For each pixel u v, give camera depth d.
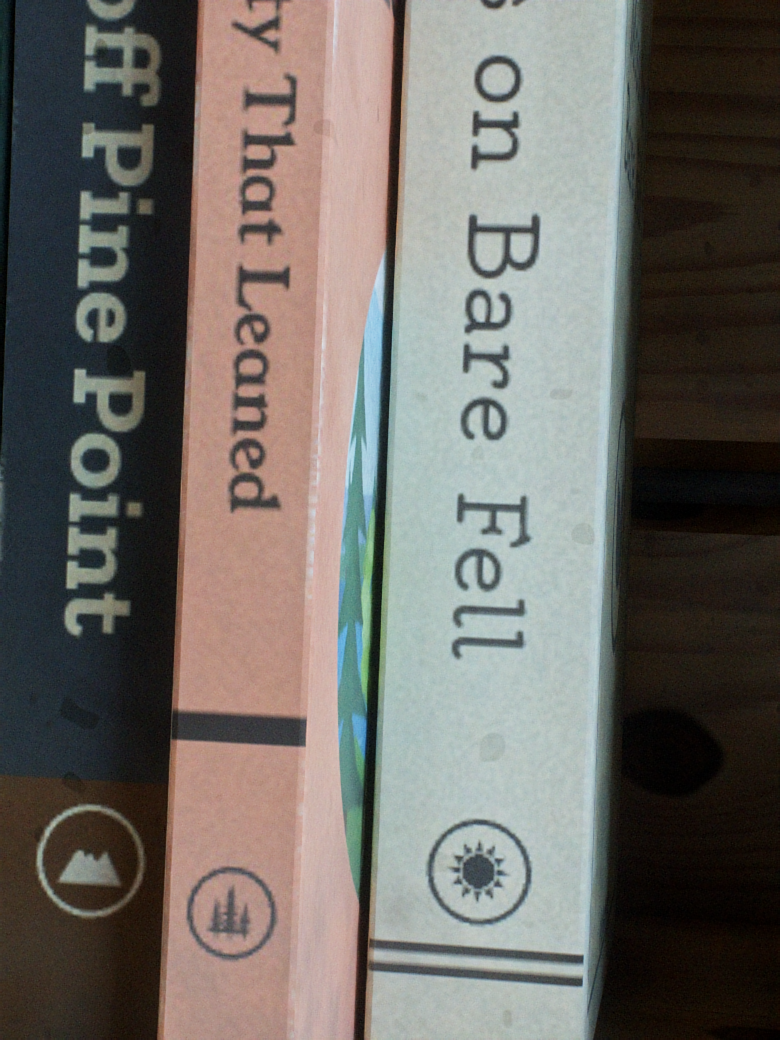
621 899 0.424
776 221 0.419
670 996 0.351
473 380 0.287
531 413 0.286
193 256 0.249
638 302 0.389
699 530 0.422
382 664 0.289
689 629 0.422
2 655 0.281
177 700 0.250
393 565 0.289
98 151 0.279
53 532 0.280
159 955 0.278
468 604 0.287
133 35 0.278
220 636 0.249
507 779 0.287
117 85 0.279
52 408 0.280
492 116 0.287
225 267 0.249
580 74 0.285
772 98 0.419
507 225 0.287
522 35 0.286
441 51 0.288
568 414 0.285
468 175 0.287
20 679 0.281
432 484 0.288
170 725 0.278
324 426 0.249
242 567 0.248
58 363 0.280
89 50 0.279
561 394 0.285
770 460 0.424
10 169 0.287
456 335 0.288
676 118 0.422
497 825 0.287
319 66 0.247
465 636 0.287
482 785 0.287
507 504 0.287
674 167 0.422
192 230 0.250
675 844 0.422
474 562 0.287
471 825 0.287
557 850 0.286
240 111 0.248
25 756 0.280
